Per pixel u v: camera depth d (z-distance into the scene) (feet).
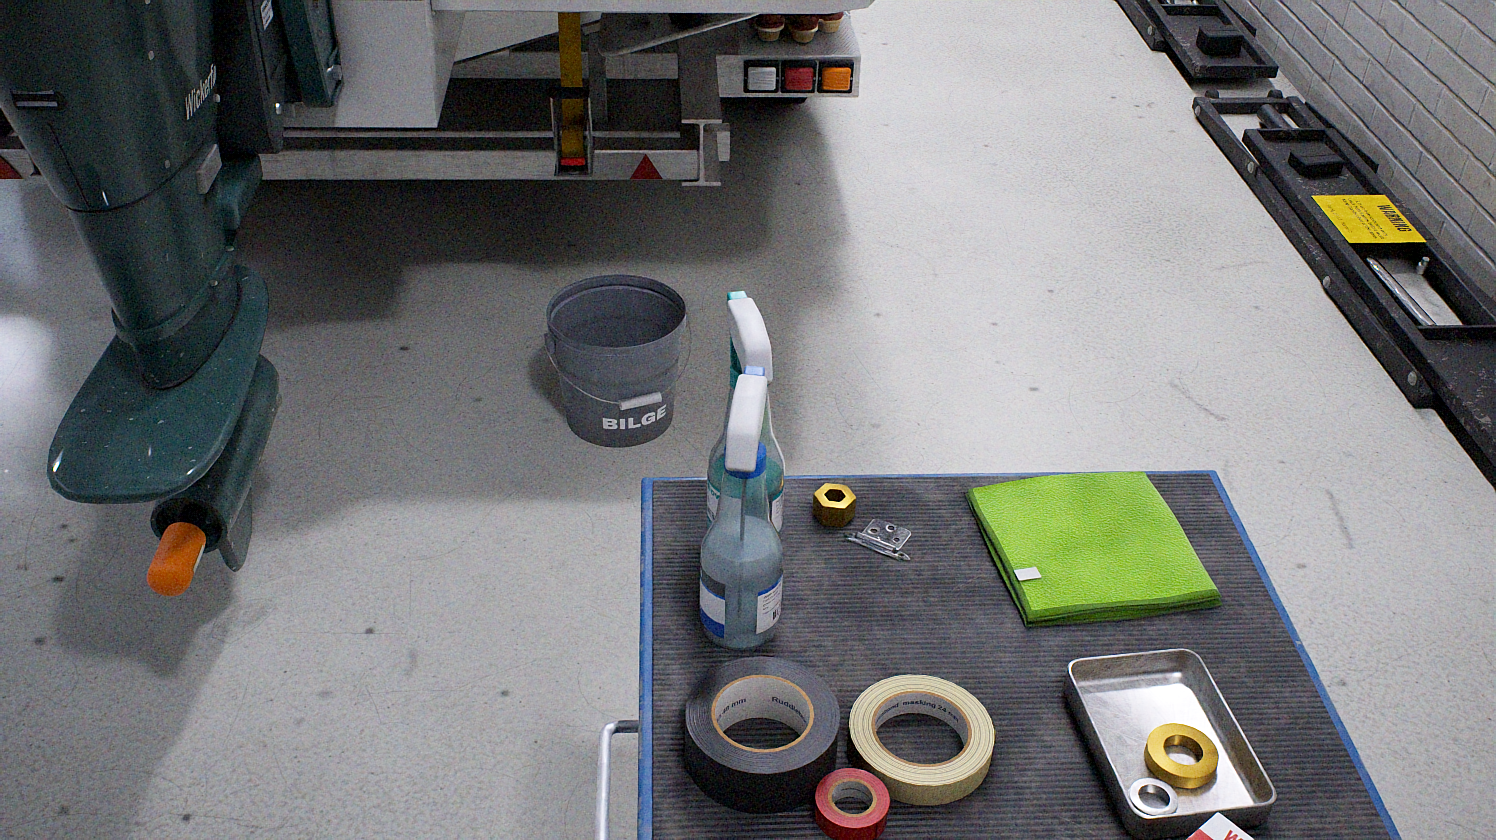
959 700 3.934
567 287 9.785
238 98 6.957
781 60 12.042
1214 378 10.657
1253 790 3.786
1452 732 7.919
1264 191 12.868
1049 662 4.170
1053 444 9.944
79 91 5.456
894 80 14.943
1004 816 3.721
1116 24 16.413
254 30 6.793
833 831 3.632
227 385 6.779
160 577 6.751
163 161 6.084
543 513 9.197
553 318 9.645
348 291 11.295
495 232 12.120
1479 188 11.763
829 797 3.676
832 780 3.720
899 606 4.341
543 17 9.772
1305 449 9.980
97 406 6.616
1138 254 12.129
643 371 9.390
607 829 4.138
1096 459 9.820
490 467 9.561
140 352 6.566
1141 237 12.370
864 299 11.418
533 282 11.484
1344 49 14.061
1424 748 7.820
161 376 6.677
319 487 9.343
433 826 7.221
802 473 9.604
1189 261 12.058
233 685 7.943
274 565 8.733
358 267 11.594
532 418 10.015
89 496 6.123
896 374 10.580
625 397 9.483
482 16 9.745
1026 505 4.682
